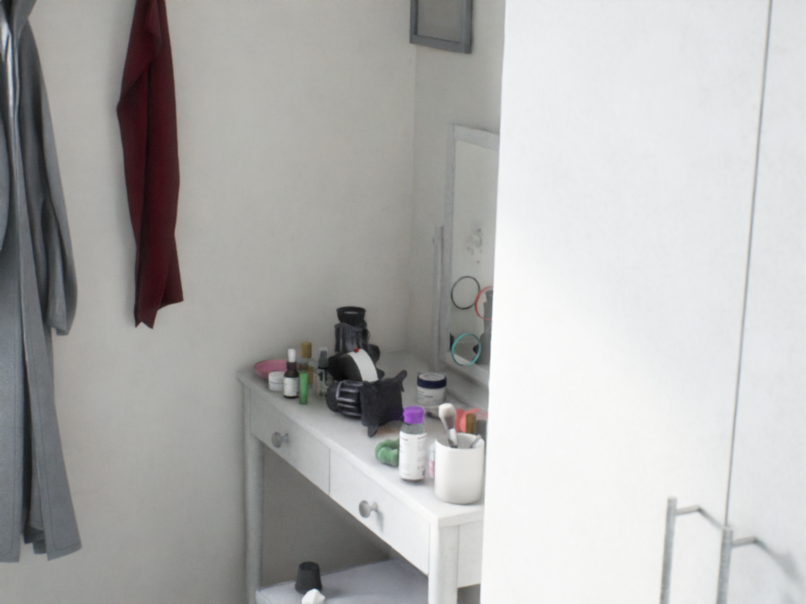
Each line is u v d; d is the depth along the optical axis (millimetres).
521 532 2032
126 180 3055
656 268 1712
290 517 3498
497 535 2090
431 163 3348
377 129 3364
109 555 3305
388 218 3431
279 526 3490
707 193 1620
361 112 3335
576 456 1895
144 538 3335
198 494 3371
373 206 3405
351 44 3284
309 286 3378
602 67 1765
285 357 3392
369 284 3449
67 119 3031
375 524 2789
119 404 3231
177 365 3272
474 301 3012
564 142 1850
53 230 2965
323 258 3377
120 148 3097
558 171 1868
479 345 3027
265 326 3350
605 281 1802
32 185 2923
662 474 1740
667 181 1678
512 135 1954
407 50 3352
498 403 2052
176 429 3308
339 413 3050
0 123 2841
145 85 3009
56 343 3132
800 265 1503
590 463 1869
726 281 1606
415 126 3397
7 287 2922
